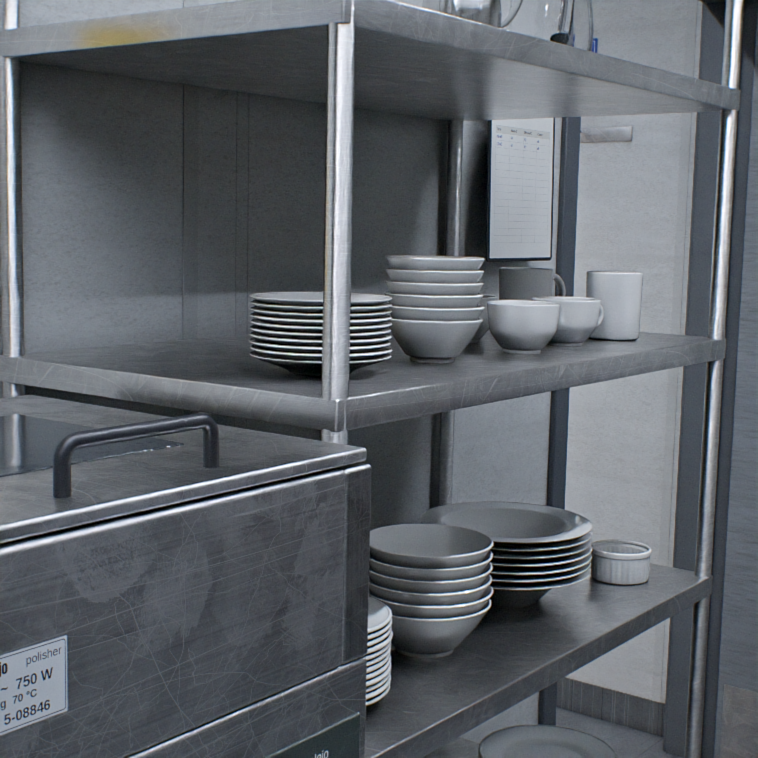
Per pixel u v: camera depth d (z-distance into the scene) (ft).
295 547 3.178
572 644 5.135
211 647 2.964
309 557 3.227
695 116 11.133
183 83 5.244
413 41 3.886
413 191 6.701
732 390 10.808
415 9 3.816
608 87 5.051
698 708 6.253
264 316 4.366
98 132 4.971
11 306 4.611
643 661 11.919
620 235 11.675
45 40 4.345
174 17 3.956
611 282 5.744
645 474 11.735
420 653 4.918
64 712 2.624
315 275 6.119
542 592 5.584
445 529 5.222
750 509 10.627
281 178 5.856
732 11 5.828
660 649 11.794
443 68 4.547
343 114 3.600
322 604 3.289
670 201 11.346
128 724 2.773
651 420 11.650
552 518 5.878
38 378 4.533
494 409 7.575
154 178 5.229
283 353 4.127
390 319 4.670
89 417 3.806
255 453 3.278
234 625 3.022
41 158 4.765
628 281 5.745
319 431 6.257
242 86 5.312
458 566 4.795
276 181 5.830
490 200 7.023
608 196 11.714
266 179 5.775
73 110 4.864
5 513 2.563
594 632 5.293
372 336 4.204
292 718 3.234
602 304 5.776
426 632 4.806
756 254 10.405
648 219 11.491
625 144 11.564
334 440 3.722
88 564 2.638
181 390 4.086
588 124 11.774
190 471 3.028
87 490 2.794
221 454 3.254
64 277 4.905
